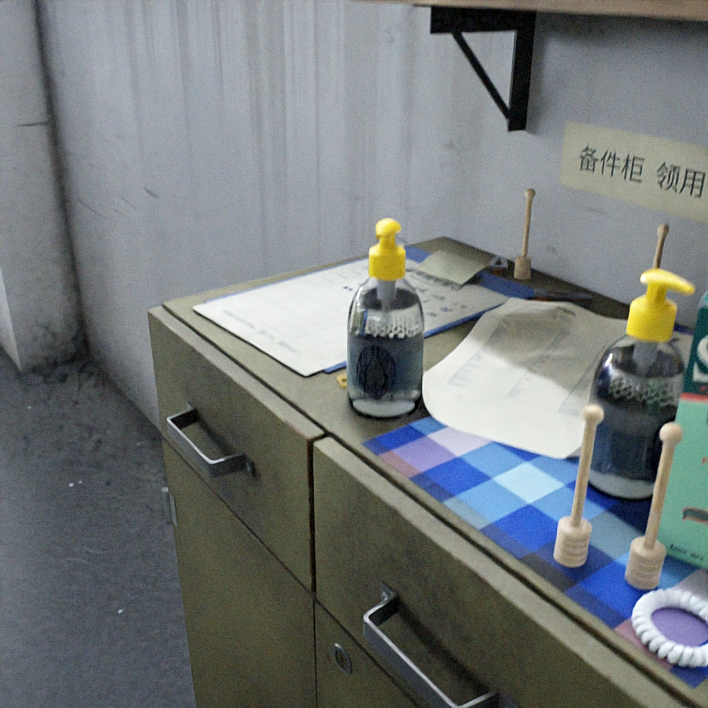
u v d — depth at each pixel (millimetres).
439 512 544
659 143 810
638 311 511
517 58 901
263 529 760
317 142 1325
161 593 1799
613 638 440
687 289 487
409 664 520
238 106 1515
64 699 1528
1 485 2172
